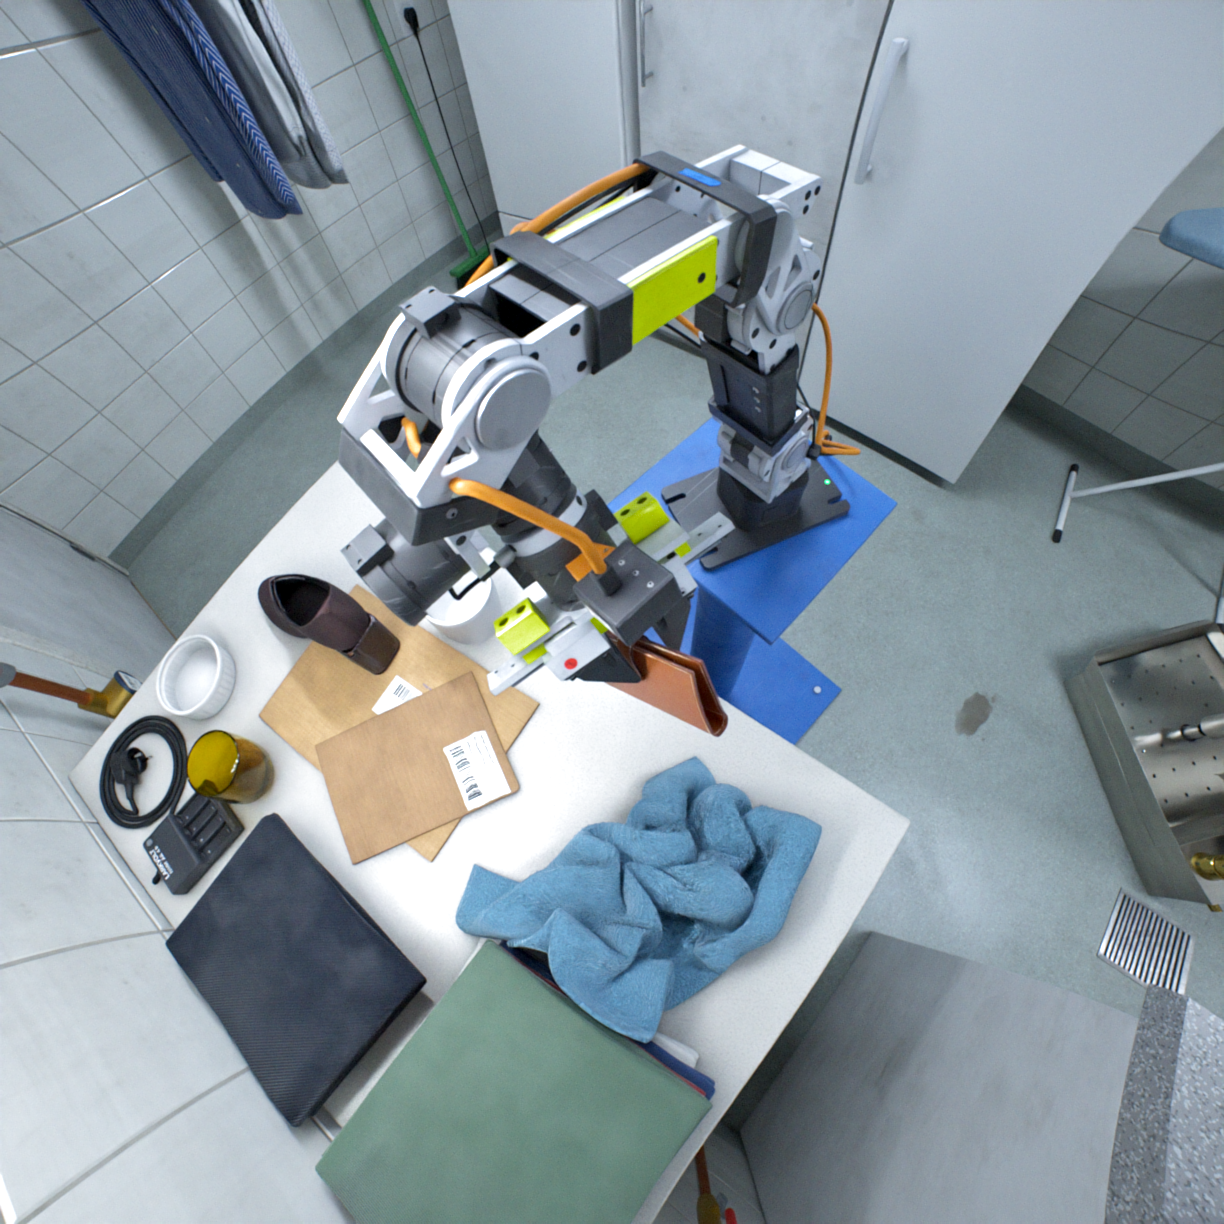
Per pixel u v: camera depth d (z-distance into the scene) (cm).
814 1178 79.2
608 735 63.9
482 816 61.2
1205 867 110.9
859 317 144.7
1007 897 129.4
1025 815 137.1
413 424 30.6
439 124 190.4
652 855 54.3
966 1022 72.8
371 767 63.0
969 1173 56.7
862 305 140.8
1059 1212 47.8
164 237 142.5
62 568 136.9
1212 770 125.2
